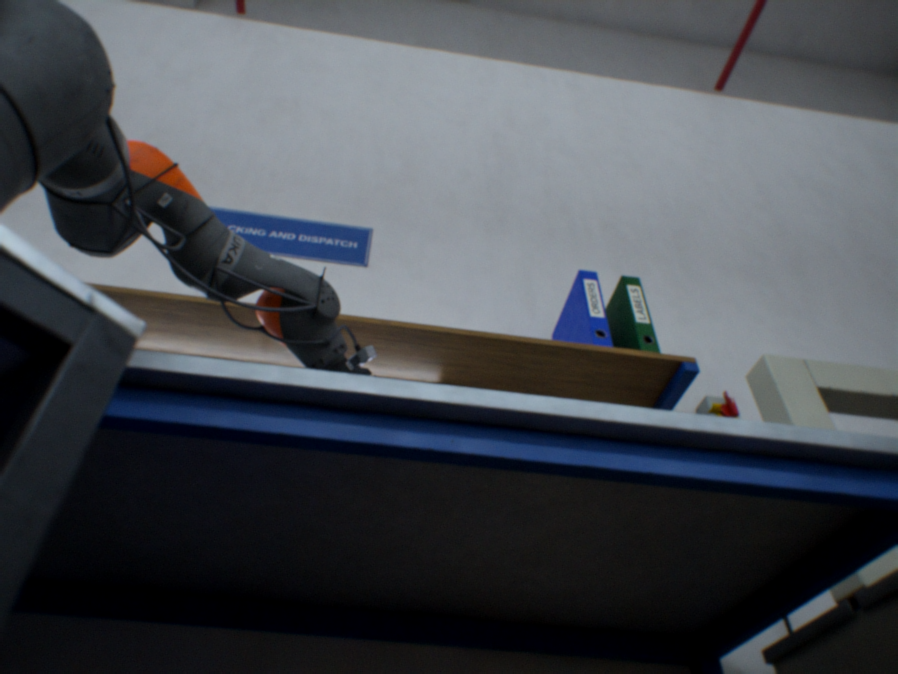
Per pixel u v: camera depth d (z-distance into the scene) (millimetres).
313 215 2321
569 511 997
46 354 445
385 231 2319
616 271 2357
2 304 410
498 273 2251
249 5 3478
